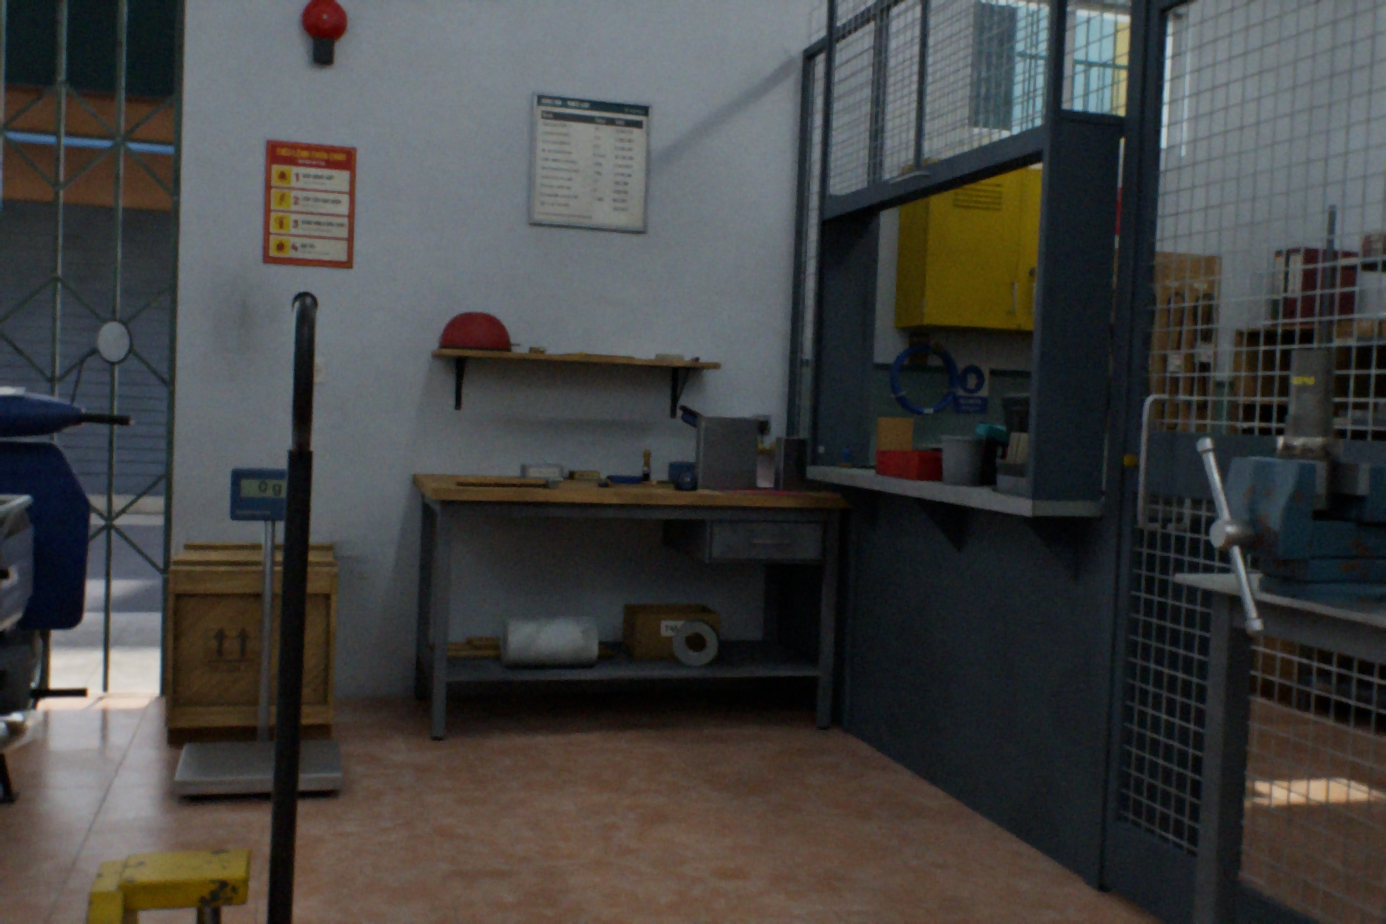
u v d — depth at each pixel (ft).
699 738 14.753
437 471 16.179
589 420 16.654
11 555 10.981
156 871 5.960
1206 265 18.890
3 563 10.685
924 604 13.562
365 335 15.873
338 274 15.756
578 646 14.798
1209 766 6.114
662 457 16.932
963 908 9.977
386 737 14.237
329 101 15.634
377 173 15.820
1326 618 5.468
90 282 38.132
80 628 19.767
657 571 16.987
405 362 16.014
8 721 10.088
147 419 38.688
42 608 13.312
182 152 15.229
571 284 16.510
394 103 15.834
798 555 15.192
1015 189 17.107
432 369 16.104
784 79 17.125
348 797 12.076
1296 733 16.210
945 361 17.668
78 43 19.092
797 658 16.099
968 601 12.685
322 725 14.005
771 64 17.069
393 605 16.115
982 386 18.085
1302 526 5.362
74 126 37.943
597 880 10.243
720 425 15.423
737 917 9.617
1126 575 10.231
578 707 16.003
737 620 17.309
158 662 17.586
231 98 15.342
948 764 12.974
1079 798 10.821
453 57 15.992
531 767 13.310
